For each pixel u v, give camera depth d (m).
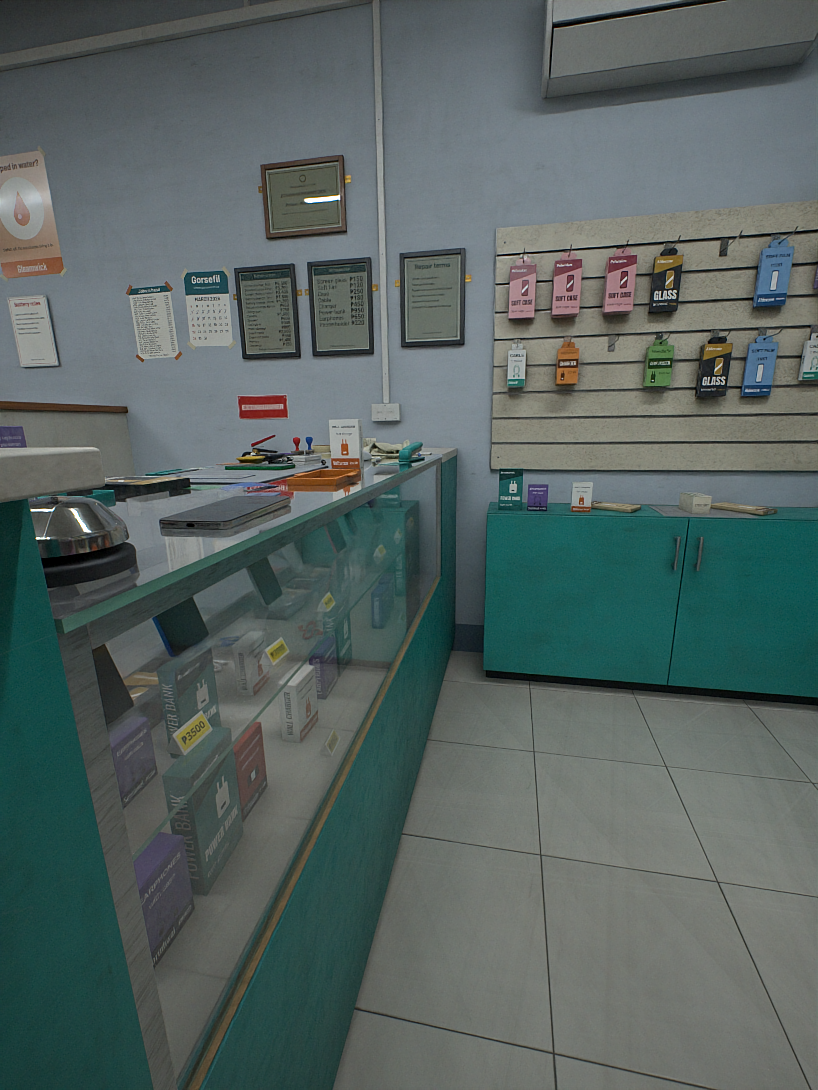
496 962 0.972
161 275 2.139
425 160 1.834
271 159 1.936
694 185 1.695
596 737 1.663
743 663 1.774
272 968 0.515
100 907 0.287
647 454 1.920
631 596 1.793
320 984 0.661
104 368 2.302
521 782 1.459
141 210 2.085
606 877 1.151
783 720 1.743
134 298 2.188
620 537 1.748
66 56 1.977
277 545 0.499
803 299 1.700
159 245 2.108
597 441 1.944
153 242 2.109
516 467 2.030
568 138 1.731
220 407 2.238
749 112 1.618
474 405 2.019
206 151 1.976
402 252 1.928
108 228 2.132
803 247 1.664
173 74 1.929
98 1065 0.290
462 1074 0.805
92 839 0.279
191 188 2.023
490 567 1.869
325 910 0.669
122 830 0.307
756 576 1.692
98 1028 0.289
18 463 0.183
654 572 1.756
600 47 1.532
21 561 0.233
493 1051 0.834
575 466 1.984
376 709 0.927
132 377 2.286
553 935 1.022
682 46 1.509
